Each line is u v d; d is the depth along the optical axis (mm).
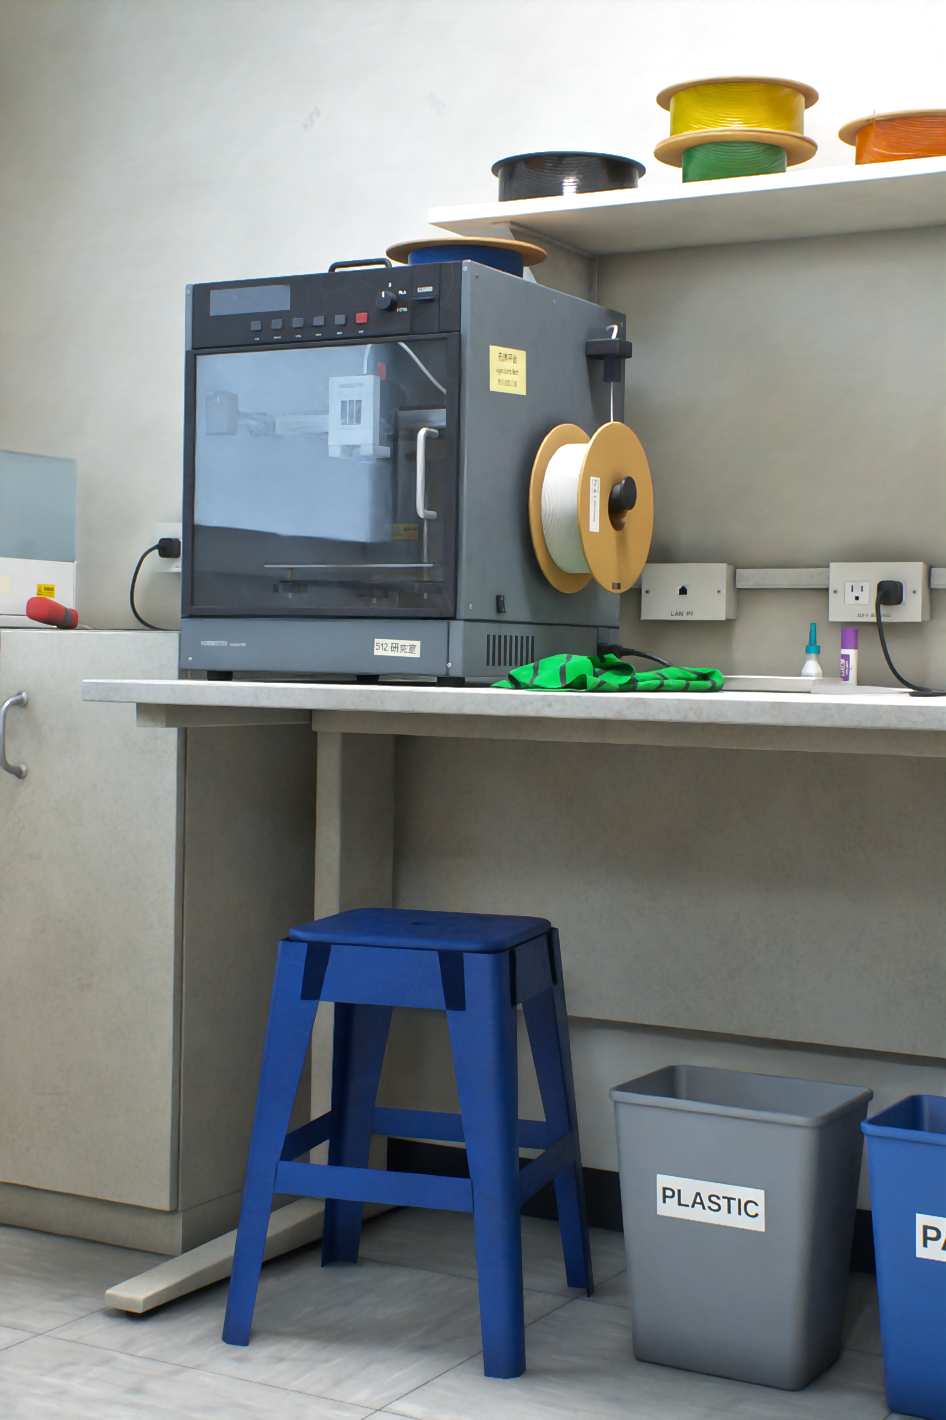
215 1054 2762
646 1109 2316
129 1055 2718
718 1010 2737
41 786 2787
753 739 2422
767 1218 2255
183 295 3226
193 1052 2721
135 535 3275
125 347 3282
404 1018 3042
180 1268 2546
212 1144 2762
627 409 2861
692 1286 2306
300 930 2408
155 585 3257
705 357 2804
